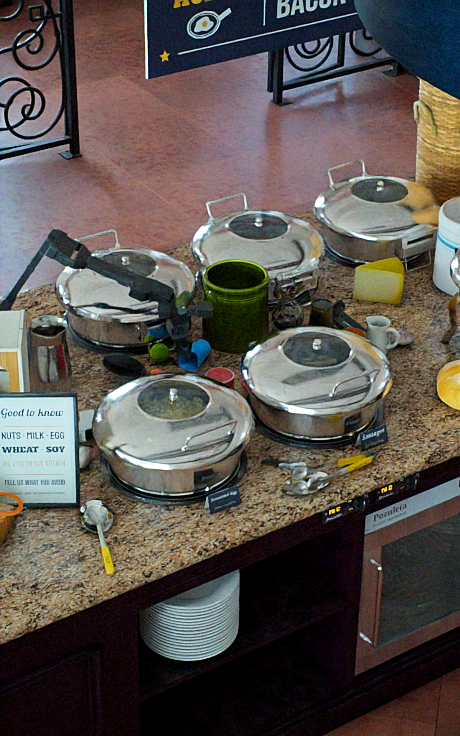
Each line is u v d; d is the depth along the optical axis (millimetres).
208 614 4041
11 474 3890
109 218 7312
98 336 4546
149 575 3732
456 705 4648
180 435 3886
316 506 3969
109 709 3981
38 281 6788
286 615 4296
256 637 4219
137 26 9479
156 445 3870
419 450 4160
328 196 5071
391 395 4385
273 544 4011
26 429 3847
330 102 8534
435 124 5247
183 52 3946
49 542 3807
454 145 5249
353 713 4571
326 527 4123
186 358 4466
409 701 4657
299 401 4080
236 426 3953
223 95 8595
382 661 4593
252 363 4207
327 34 4185
